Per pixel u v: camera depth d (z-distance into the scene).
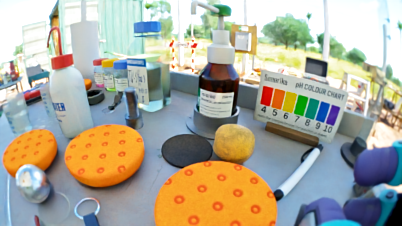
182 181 0.121
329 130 0.151
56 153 0.166
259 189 0.103
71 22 3.066
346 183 0.083
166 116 0.284
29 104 0.332
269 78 0.211
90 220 0.087
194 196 0.106
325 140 0.158
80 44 0.458
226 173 0.126
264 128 0.231
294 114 0.194
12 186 0.094
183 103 0.337
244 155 0.145
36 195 0.084
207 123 0.222
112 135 0.185
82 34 0.449
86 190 0.127
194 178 0.124
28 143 0.147
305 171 0.121
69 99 0.188
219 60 0.200
